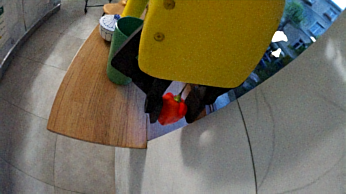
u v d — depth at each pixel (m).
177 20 0.053
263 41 0.067
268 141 0.072
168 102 0.135
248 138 0.092
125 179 0.439
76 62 0.276
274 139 0.068
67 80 0.238
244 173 0.080
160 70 0.076
